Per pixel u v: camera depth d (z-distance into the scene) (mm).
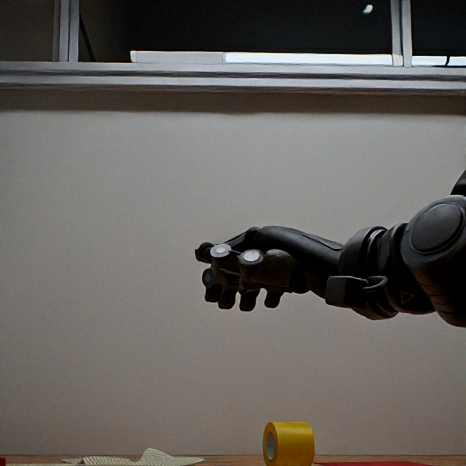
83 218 1597
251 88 1616
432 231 590
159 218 1601
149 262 1587
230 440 1540
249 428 1544
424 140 1641
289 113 1642
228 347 1567
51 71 1607
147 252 1590
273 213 1609
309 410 1553
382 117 1646
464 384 1569
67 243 1588
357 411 1555
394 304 629
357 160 1631
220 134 1631
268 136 1633
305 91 1634
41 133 1620
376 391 1562
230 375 1559
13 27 1876
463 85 1619
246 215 1607
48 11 1884
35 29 1876
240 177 1618
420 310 632
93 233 1593
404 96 1654
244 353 1566
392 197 1621
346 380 1564
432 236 586
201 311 1576
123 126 1627
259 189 1616
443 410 1560
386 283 619
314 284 661
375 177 1627
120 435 1535
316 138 1635
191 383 1554
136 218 1600
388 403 1559
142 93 1639
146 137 1625
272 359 1566
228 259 702
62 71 1607
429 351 1577
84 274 1580
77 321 1566
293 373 1563
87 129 1624
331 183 1622
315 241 681
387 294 624
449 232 579
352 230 1609
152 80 1602
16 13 1881
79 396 1544
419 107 1652
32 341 1557
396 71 1620
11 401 1539
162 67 1607
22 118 1624
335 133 1638
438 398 1563
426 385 1567
